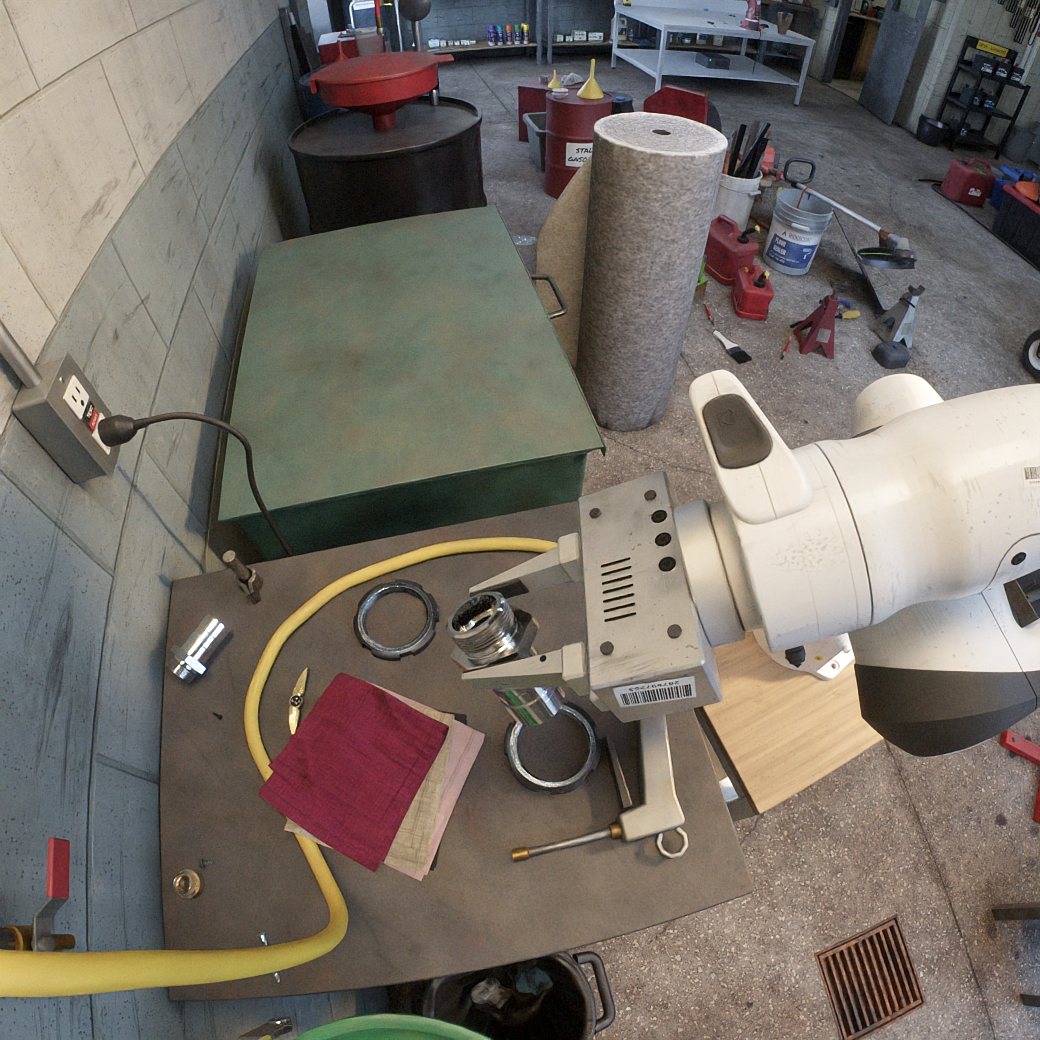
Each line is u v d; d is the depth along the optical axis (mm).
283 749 554
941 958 1047
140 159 680
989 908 1097
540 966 1075
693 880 487
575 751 563
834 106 4812
